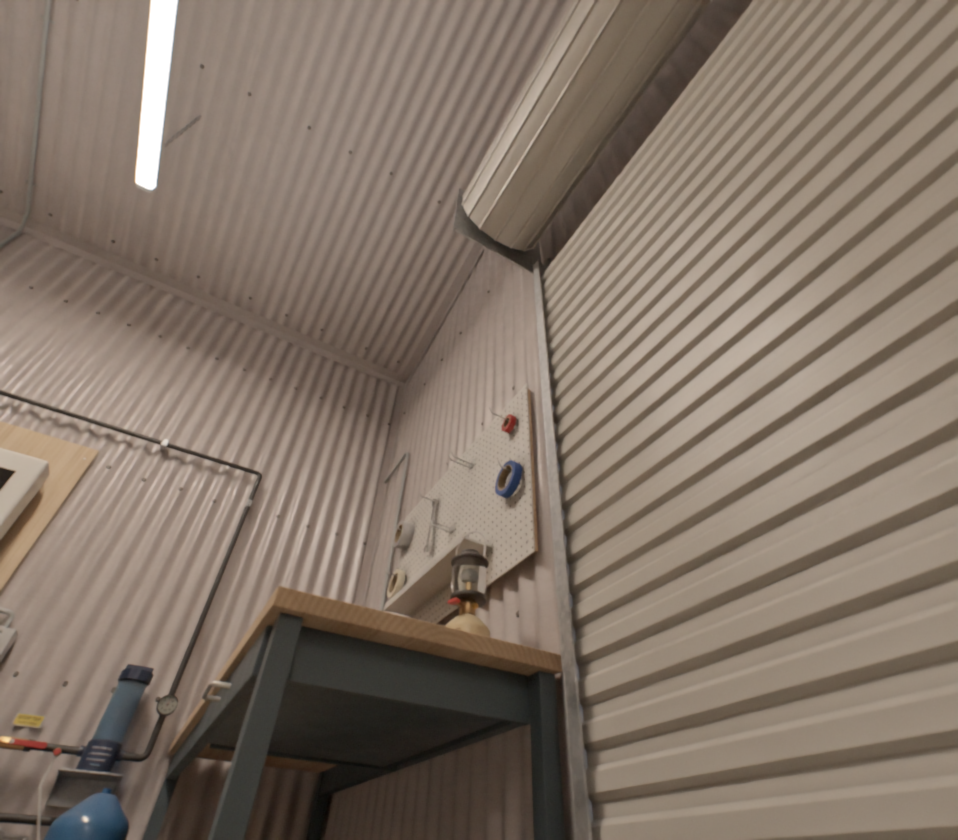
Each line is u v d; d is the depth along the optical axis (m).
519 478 1.476
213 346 3.005
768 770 0.629
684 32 1.526
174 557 2.243
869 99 0.872
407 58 2.551
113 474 2.318
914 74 0.817
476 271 3.100
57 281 2.743
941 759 0.502
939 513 0.577
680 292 1.134
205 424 2.691
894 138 0.812
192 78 2.532
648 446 1.052
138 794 1.752
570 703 0.928
